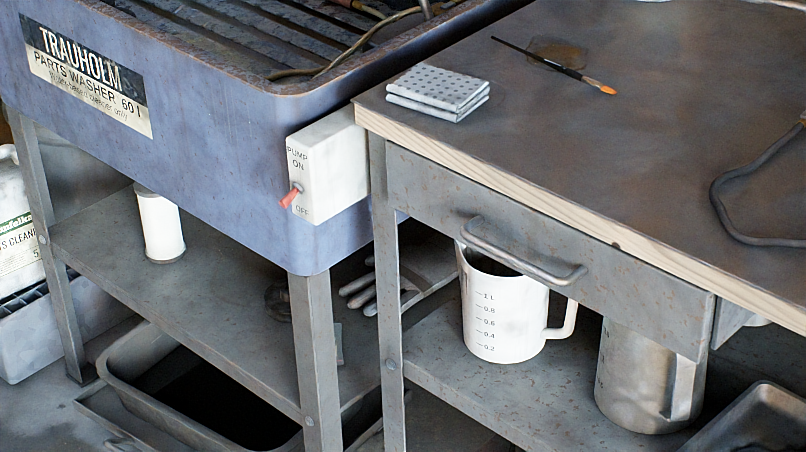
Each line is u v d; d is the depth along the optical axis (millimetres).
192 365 2326
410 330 1745
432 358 1697
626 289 1320
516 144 1407
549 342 1716
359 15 2029
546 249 1379
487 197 1409
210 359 1997
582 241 1334
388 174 1516
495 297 1618
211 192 1737
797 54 1558
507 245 1421
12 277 2381
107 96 1821
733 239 1253
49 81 1927
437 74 1492
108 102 1827
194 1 2095
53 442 2295
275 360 1952
